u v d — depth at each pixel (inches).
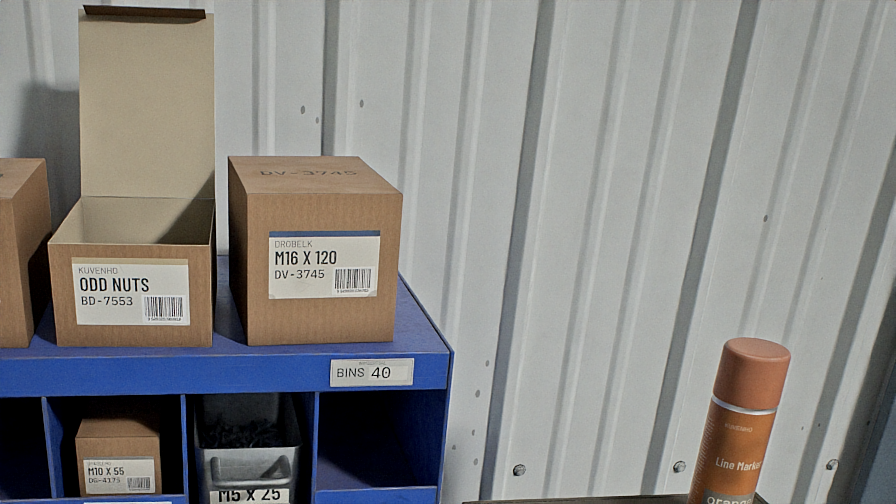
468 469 49.91
